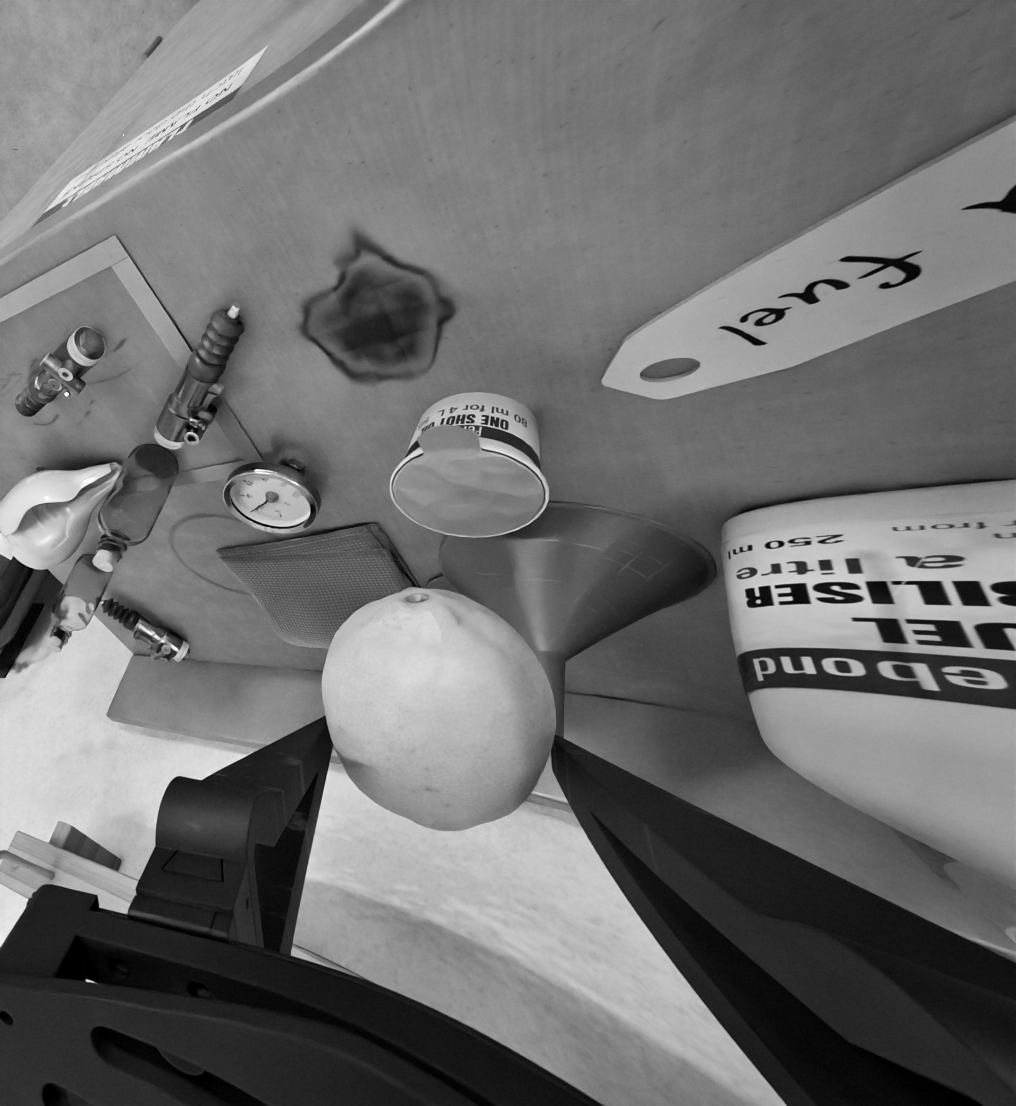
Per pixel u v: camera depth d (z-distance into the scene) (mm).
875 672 280
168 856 133
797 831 419
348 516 450
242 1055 90
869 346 280
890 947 115
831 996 110
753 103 240
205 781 143
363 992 102
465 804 152
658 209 258
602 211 261
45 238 379
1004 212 252
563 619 360
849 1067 128
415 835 527
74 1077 107
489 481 318
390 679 152
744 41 232
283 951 147
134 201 336
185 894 122
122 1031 100
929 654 279
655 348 287
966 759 264
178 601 654
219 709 679
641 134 246
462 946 472
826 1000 111
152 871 130
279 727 623
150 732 767
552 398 321
